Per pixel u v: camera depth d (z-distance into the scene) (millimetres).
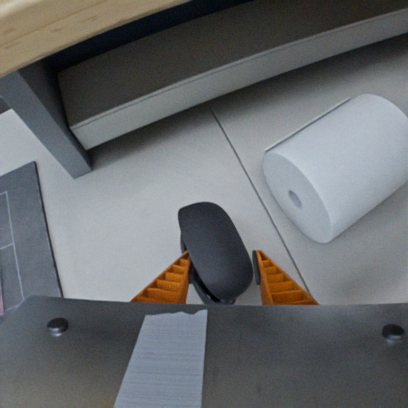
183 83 252
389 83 290
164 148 284
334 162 187
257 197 258
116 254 250
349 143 191
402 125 194
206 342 87
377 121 195
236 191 261
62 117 245
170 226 255
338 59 306
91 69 266
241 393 70
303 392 69
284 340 87
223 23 272
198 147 281
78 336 89
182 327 93
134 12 110
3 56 103
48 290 240
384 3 268
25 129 311
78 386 71
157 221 258
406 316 94
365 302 218
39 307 102
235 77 268
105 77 260
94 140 266
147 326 93
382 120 195
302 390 70
